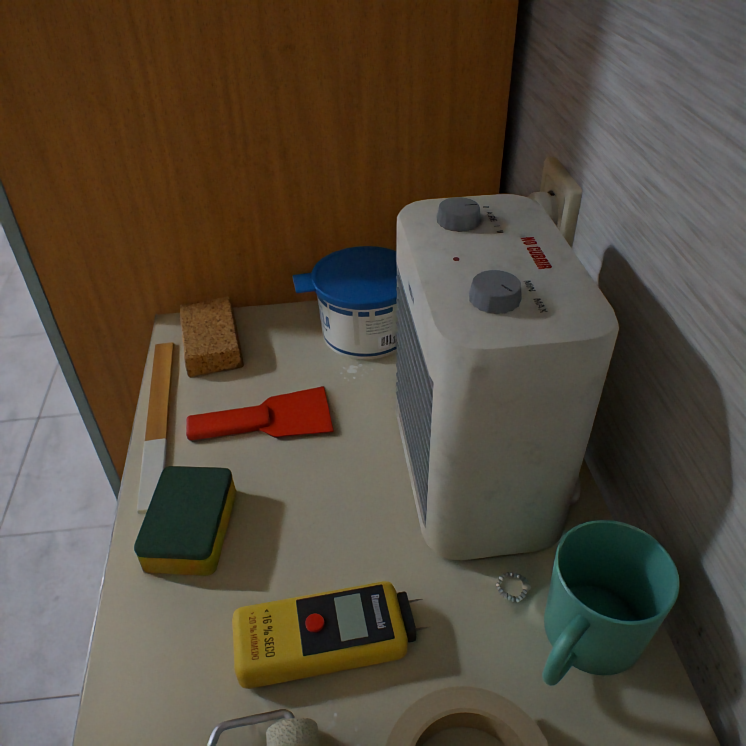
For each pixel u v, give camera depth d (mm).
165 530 559
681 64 445
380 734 463
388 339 760
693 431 477
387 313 733
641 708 471
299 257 854
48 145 724
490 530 534
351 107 739
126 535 595
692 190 448
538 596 541
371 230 841
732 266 414
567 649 433
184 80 699
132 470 653
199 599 546
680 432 494
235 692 487
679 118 454
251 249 838
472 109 757
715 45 406
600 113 573
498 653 506
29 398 1899
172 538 553
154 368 761
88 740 462
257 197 794
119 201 776
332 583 555
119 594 550
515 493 507
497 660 502
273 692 487
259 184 784
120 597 548
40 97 691
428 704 454
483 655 505
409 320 538
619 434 599
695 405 471
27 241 793
